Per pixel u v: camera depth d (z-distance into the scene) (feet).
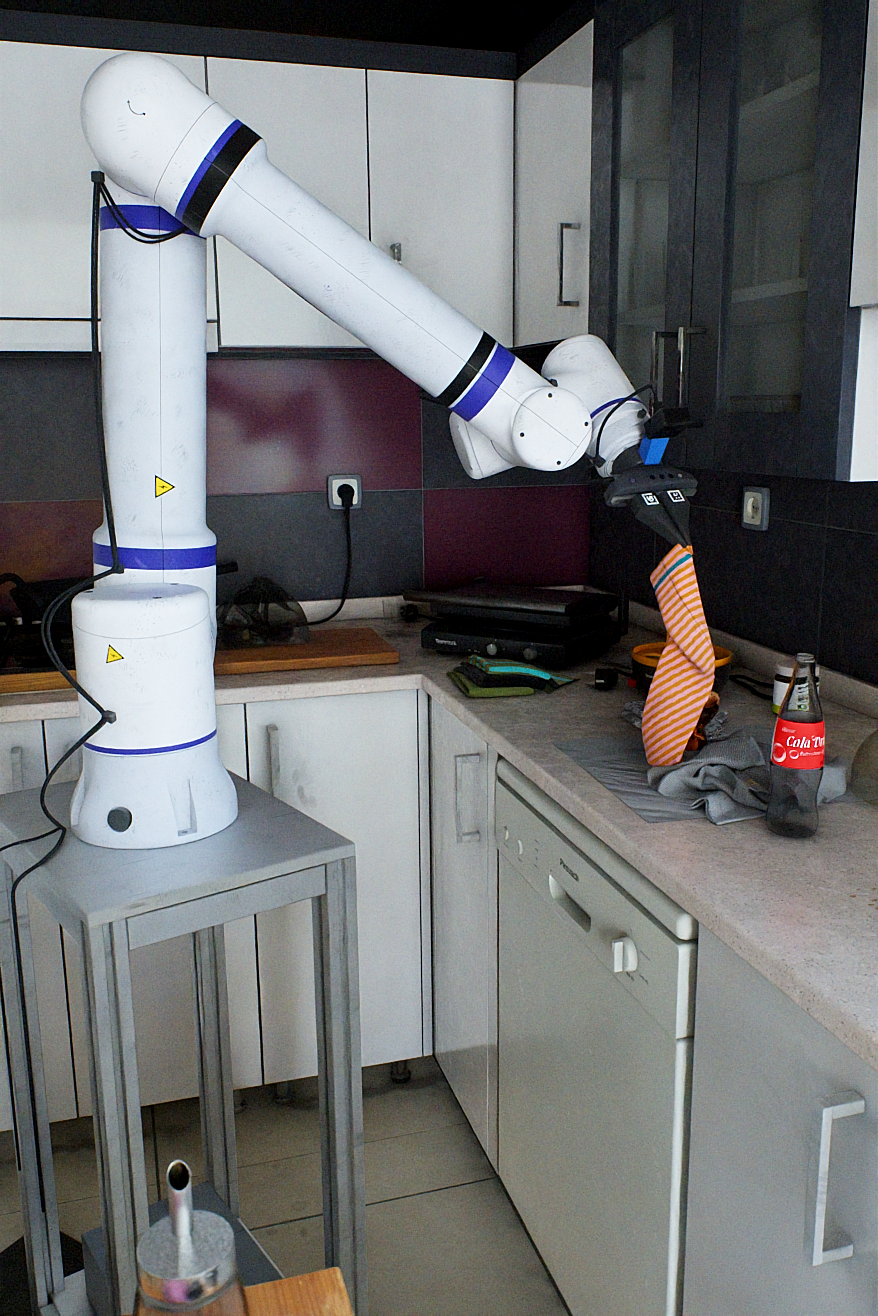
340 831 7.015
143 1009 6.875
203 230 4.124
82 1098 6.877
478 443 4.845
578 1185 5.098
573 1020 5.013
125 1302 4.007
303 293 4.255
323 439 8.425
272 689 6.637
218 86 6.765
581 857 4.765
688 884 3.806
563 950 5.069
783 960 3.277
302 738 6.820
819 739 4.118
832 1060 3.168
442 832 6.929
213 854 4.157
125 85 3.859
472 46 8.157
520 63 7.189
